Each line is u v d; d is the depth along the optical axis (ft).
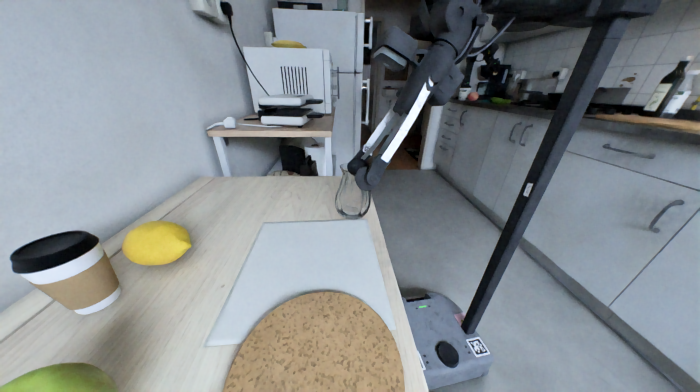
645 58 4.115
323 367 0.757
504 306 3.681
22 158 1.020
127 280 1.105
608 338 3.241
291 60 3.191
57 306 0.973
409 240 5.190
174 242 1.142
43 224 1.089
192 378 0.749
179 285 1.086
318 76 3.312
